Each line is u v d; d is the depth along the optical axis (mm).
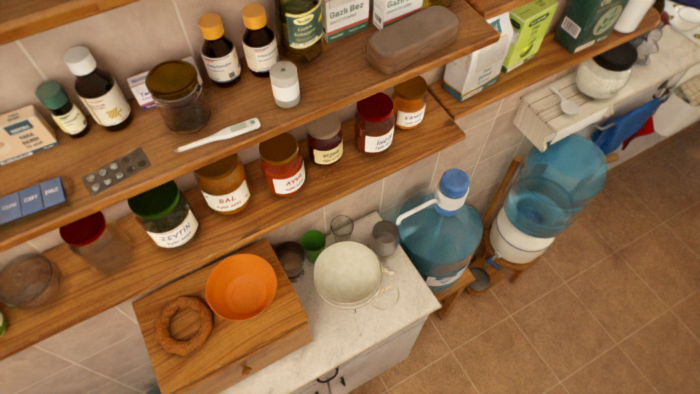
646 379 2009
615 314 2156
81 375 1383
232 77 724
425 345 2092
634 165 2583
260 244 1244
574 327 2127
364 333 1305
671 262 2285
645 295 2201
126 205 917
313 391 1490
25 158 673
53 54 622
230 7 698
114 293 852
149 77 628
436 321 2147
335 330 1310
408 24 753
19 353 1130
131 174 656
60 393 1405
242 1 701
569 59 1151
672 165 2581
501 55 1026
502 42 991
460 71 1022
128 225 924
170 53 708
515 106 1443
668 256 2302
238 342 1112
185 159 669
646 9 1135
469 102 1082
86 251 896
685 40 1787
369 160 1000
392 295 1360
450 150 1454
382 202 1500
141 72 708
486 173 1763
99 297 848
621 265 2280
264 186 968
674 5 1889
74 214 629
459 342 2097
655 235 2361
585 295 2204
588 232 2374
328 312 1336
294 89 690
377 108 912
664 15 1765
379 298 1356
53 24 430
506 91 1099
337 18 759
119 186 647
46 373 1270
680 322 2134
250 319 1140
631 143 2256
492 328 2128
